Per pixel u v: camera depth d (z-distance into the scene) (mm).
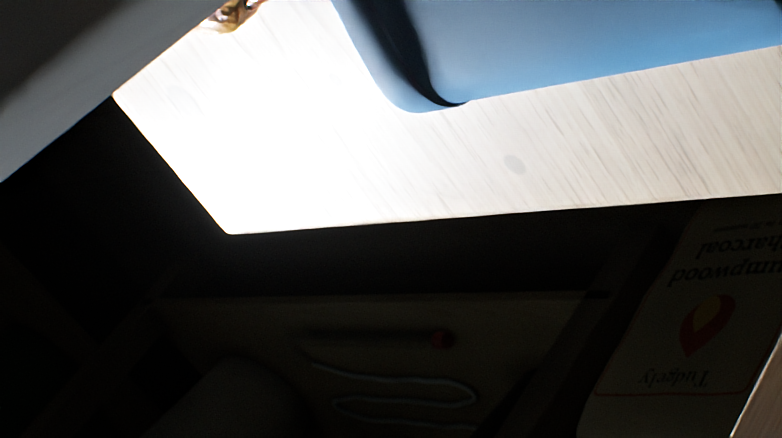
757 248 1642
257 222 508
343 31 397
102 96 68
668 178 370
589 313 1836
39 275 3219
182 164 505
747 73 328
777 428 447
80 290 3209
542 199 407
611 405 1578
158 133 497
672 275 1705
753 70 326
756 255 1630
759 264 1611
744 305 1568
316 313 2312
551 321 1951
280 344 2477
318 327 2347
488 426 1984
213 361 2695
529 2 261
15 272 2694
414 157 425
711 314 1592
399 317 2173
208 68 448
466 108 394
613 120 365
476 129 398
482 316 2039
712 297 1616
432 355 2209
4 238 3162
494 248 2179
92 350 2792
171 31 61
